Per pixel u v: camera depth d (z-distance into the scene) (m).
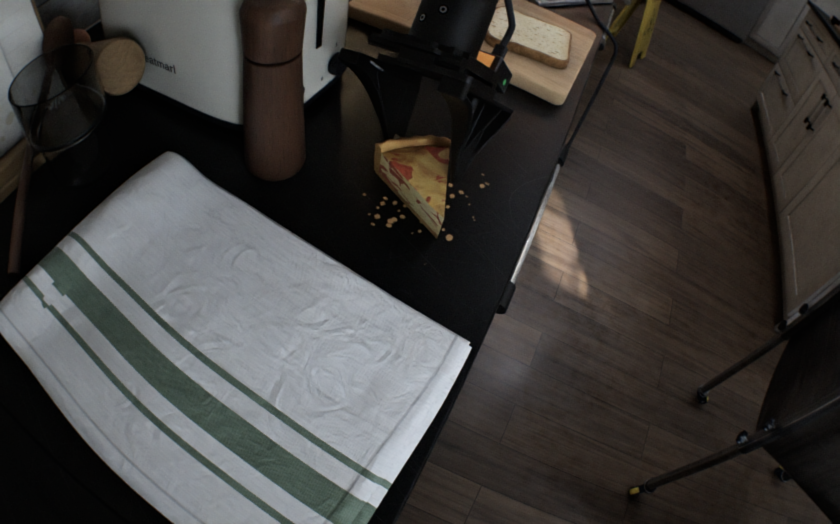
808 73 1.905
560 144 0.519
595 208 1.798
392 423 0.319
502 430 1.276
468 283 0.400
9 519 0.224
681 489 1.238
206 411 0.302
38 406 0.276
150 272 0.348
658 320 1.564
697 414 1.387
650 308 1.586
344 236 0.404
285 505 0.278
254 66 0.327
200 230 0.377
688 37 3.061
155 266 0.352
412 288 0.388
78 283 0.327
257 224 0.390
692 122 2.332
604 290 1.592
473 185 0.460
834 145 1.533
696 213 1.913
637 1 2.418
